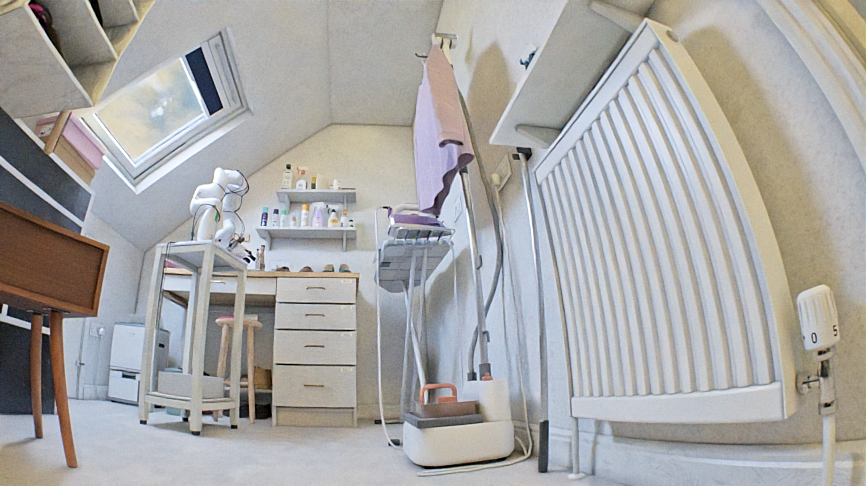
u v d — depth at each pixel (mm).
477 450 882
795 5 201
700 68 410
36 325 727
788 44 238
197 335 1394
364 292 2584
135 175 2082
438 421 920
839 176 199
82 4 543
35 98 588
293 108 2609
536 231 960
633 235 519
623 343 525
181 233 2643
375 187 2912
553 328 910
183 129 2177
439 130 1140
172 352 2300
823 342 184
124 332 1987
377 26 2180
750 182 314
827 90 190
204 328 1422
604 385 560
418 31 2217
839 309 195
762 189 323
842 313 190
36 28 429
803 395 210
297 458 1031
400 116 3053
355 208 2829
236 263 1760
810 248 246
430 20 2129
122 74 1420
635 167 508
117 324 2003
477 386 1024
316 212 2792
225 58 1926
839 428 158
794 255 271
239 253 2307
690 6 397
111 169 1778
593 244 631
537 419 938
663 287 448
